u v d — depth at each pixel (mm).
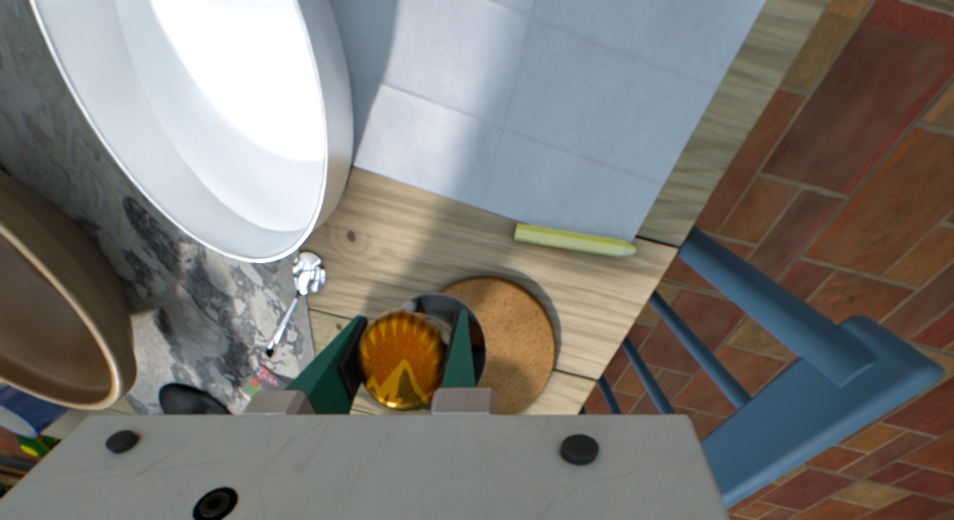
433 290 383
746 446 328
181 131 308
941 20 577
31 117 322
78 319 471
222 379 538
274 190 331
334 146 263
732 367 1077
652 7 224
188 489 63
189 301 443
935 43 594
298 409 86
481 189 309
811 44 615
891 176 719
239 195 338
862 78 633
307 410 90
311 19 217
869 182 731
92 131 323
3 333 445
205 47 266
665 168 279
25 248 300
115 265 422
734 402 347
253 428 71
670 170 280
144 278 429
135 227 383
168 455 69
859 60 619
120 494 65
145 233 387
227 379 536
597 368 422
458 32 244
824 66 630
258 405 86
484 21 239
